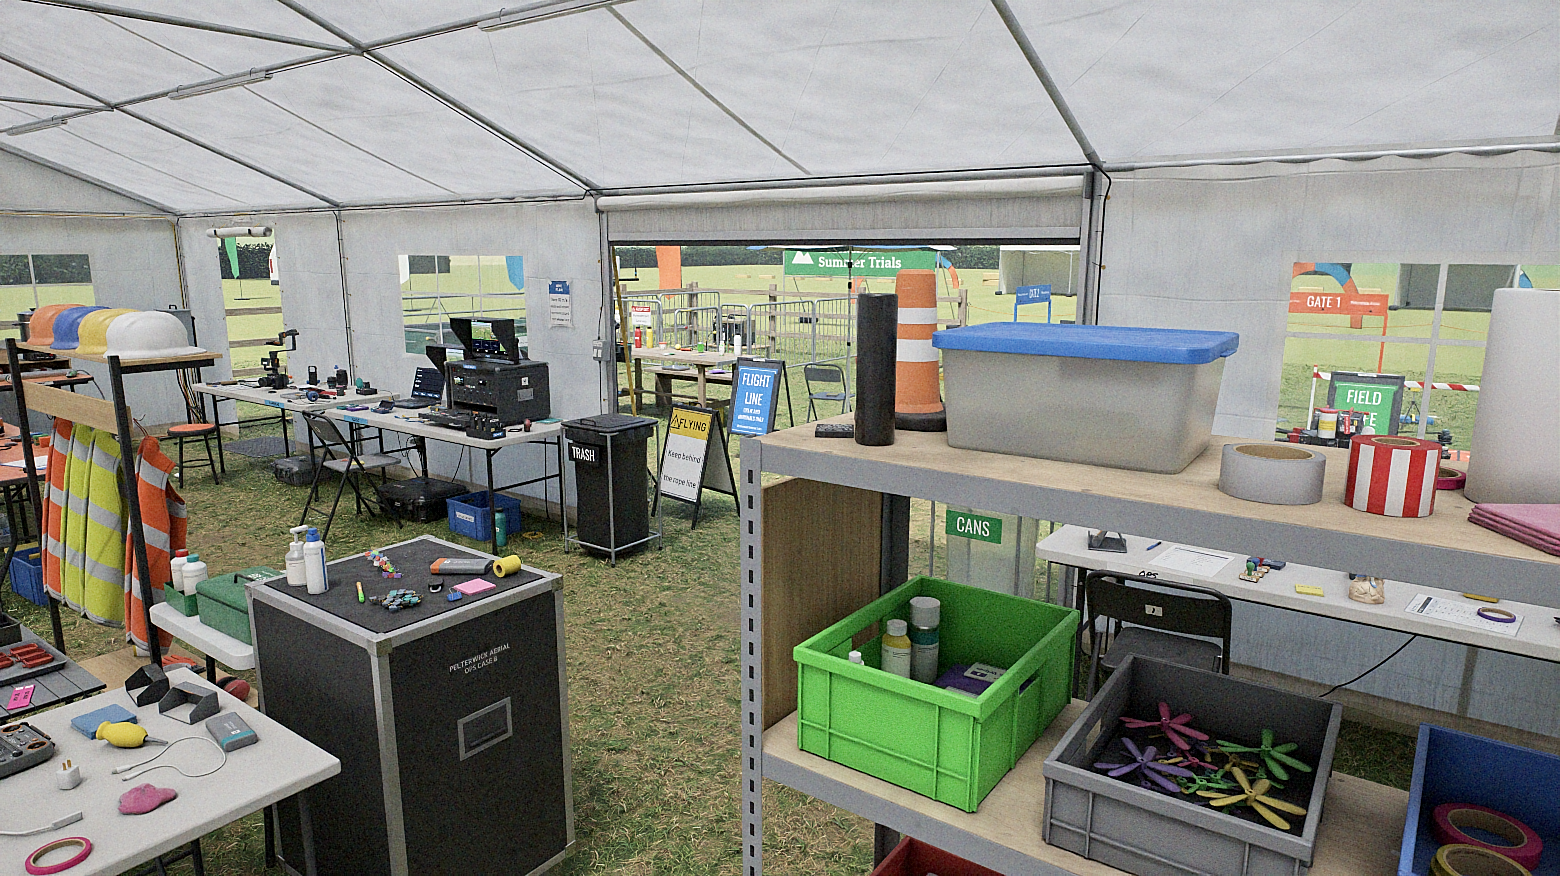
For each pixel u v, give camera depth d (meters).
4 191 8.009
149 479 2.986
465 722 2.315
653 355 9.695
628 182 5.515
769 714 1.493
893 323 1.270
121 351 2.888
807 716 1.399
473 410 5.927
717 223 5.139
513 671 2.424
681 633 4.482
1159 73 3.215
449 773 2.297
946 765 1.267
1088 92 3.447
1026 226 4.121
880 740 1.326
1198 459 1.220
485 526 5.869
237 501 6.798
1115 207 3.894
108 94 6.032
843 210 4.658
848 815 3.018
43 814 1.854
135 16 3.586
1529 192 3.097
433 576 2.505
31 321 3.308
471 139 5.350
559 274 5.979
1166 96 3.347
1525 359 0.950
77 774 1.956
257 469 7.804
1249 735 1.392
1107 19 2.989
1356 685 3.645
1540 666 3.287
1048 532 6.067
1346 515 0.961
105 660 3.668
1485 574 0.846
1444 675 3.464
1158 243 3.813
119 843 1.765
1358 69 2.931
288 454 8.094
